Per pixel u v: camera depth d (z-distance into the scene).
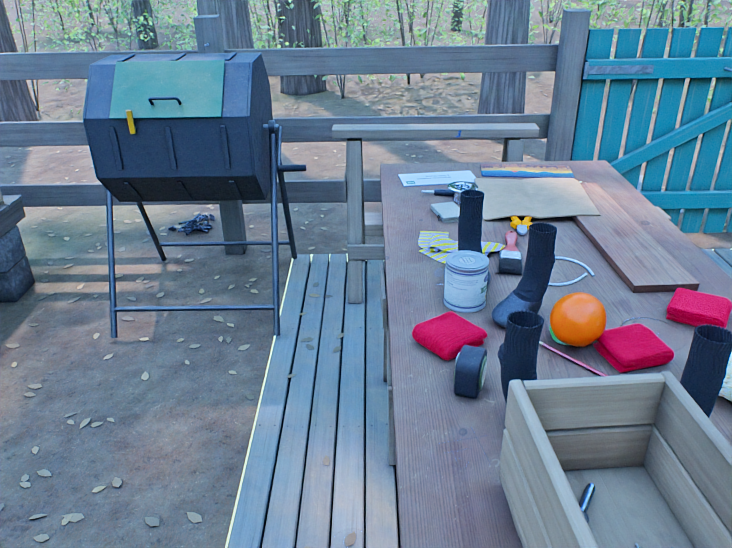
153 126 2.262
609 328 1.216
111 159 2.321
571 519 0.601
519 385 0.779
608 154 3.069
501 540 0.794
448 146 4.908
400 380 1.084
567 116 2.945
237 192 2.472
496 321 1.217
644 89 2.921
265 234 3.497
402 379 1.086
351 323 2.682
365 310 2.860
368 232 1.771
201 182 2.400
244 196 2.529
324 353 2.491
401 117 3.047
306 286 3.065
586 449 0.833
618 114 2.976
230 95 2.269
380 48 2.896
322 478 1.915
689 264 1.445
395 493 1.865
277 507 1.820
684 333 1.197
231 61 2.326
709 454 0.700
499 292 1.345
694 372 0.882
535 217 1.666
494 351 1.155
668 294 1.327
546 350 1.155
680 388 0.769
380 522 1.769
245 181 2.396
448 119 3.052
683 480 0.756
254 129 2.333
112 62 2.346
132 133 2.247
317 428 2.111
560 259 1.477
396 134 2.632
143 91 2.267
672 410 0.773
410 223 1.676
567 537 0.609
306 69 2.940
